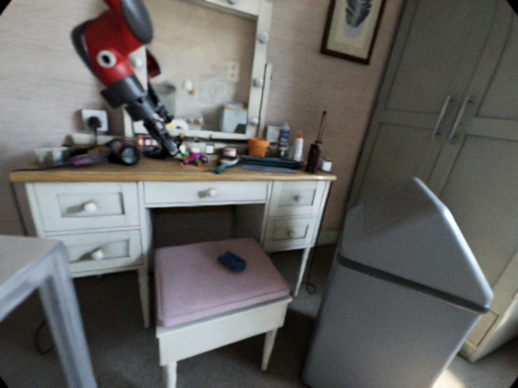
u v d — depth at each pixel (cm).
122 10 44.2
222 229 149.8
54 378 81.8
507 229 94.4
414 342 66.1
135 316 108.6
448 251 55.8
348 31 127.0
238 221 143.8
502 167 95.4
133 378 85.3
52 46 88.6
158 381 85.4
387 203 74.3
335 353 79.2
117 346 95.1
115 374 85.7
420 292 60.8
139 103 62.9
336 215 182.7
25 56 86.9
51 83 92.8
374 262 64.3
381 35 136.2
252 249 92.9
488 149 99.5
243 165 99.9
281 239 110.8
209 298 67.9
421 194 64.0
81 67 94.2
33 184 66.9
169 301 65.3
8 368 81.3
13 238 45.2
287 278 146.6
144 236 84.8
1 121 91.7
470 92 104.2
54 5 84.3
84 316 105.4
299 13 115.6
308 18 118.1
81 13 87.9
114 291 120.4
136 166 81.4
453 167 111.8
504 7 90.1
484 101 100.3
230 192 90.4
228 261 82.6
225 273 78.2
